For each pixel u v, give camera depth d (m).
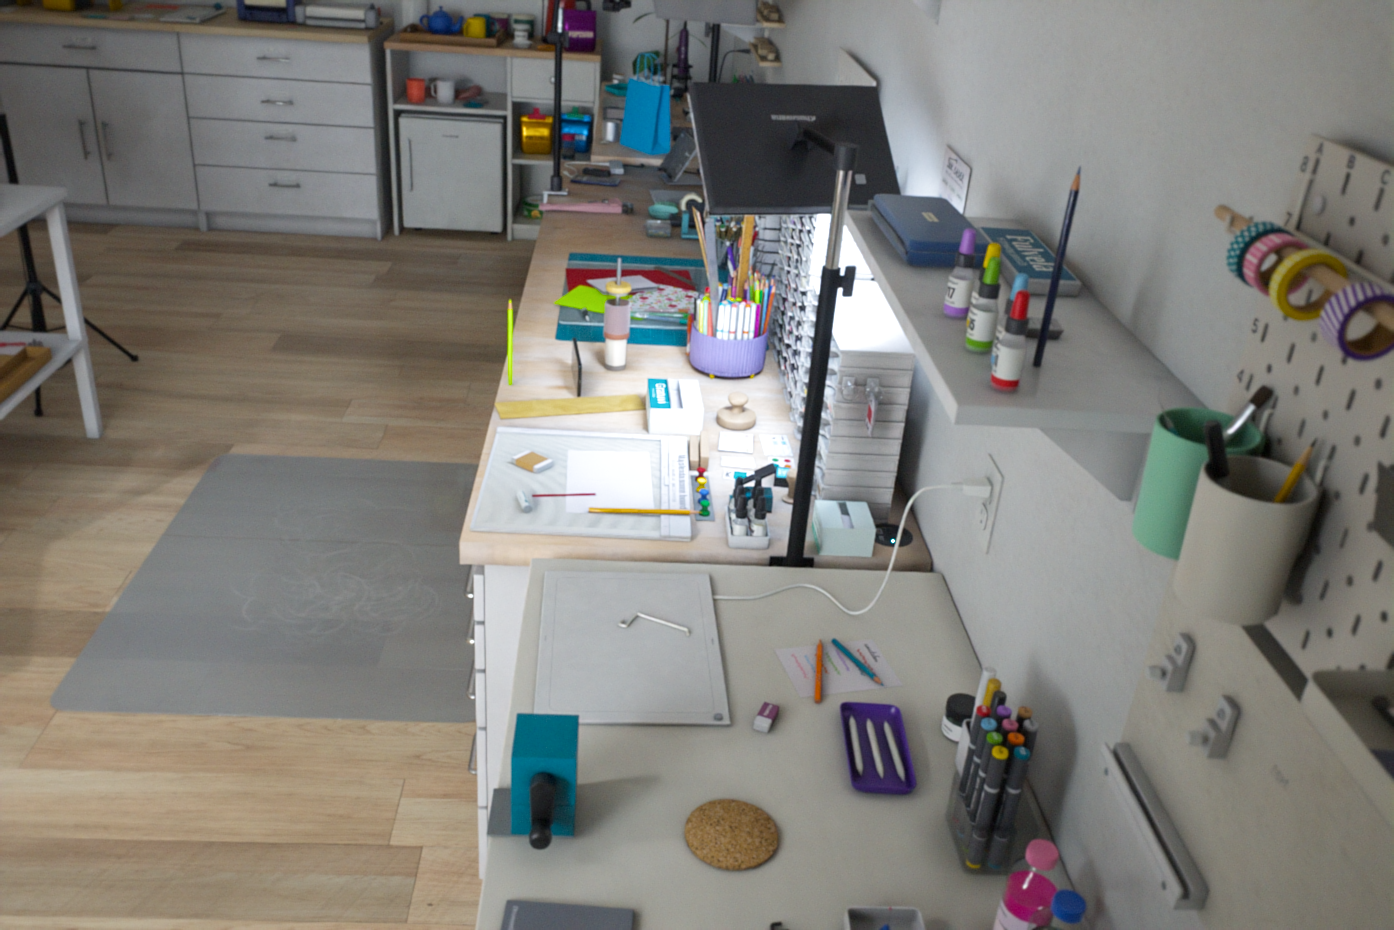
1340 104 0.837
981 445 1.618
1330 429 0.792
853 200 1.653
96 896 2.092
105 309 4.531
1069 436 1.109
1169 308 1.083
